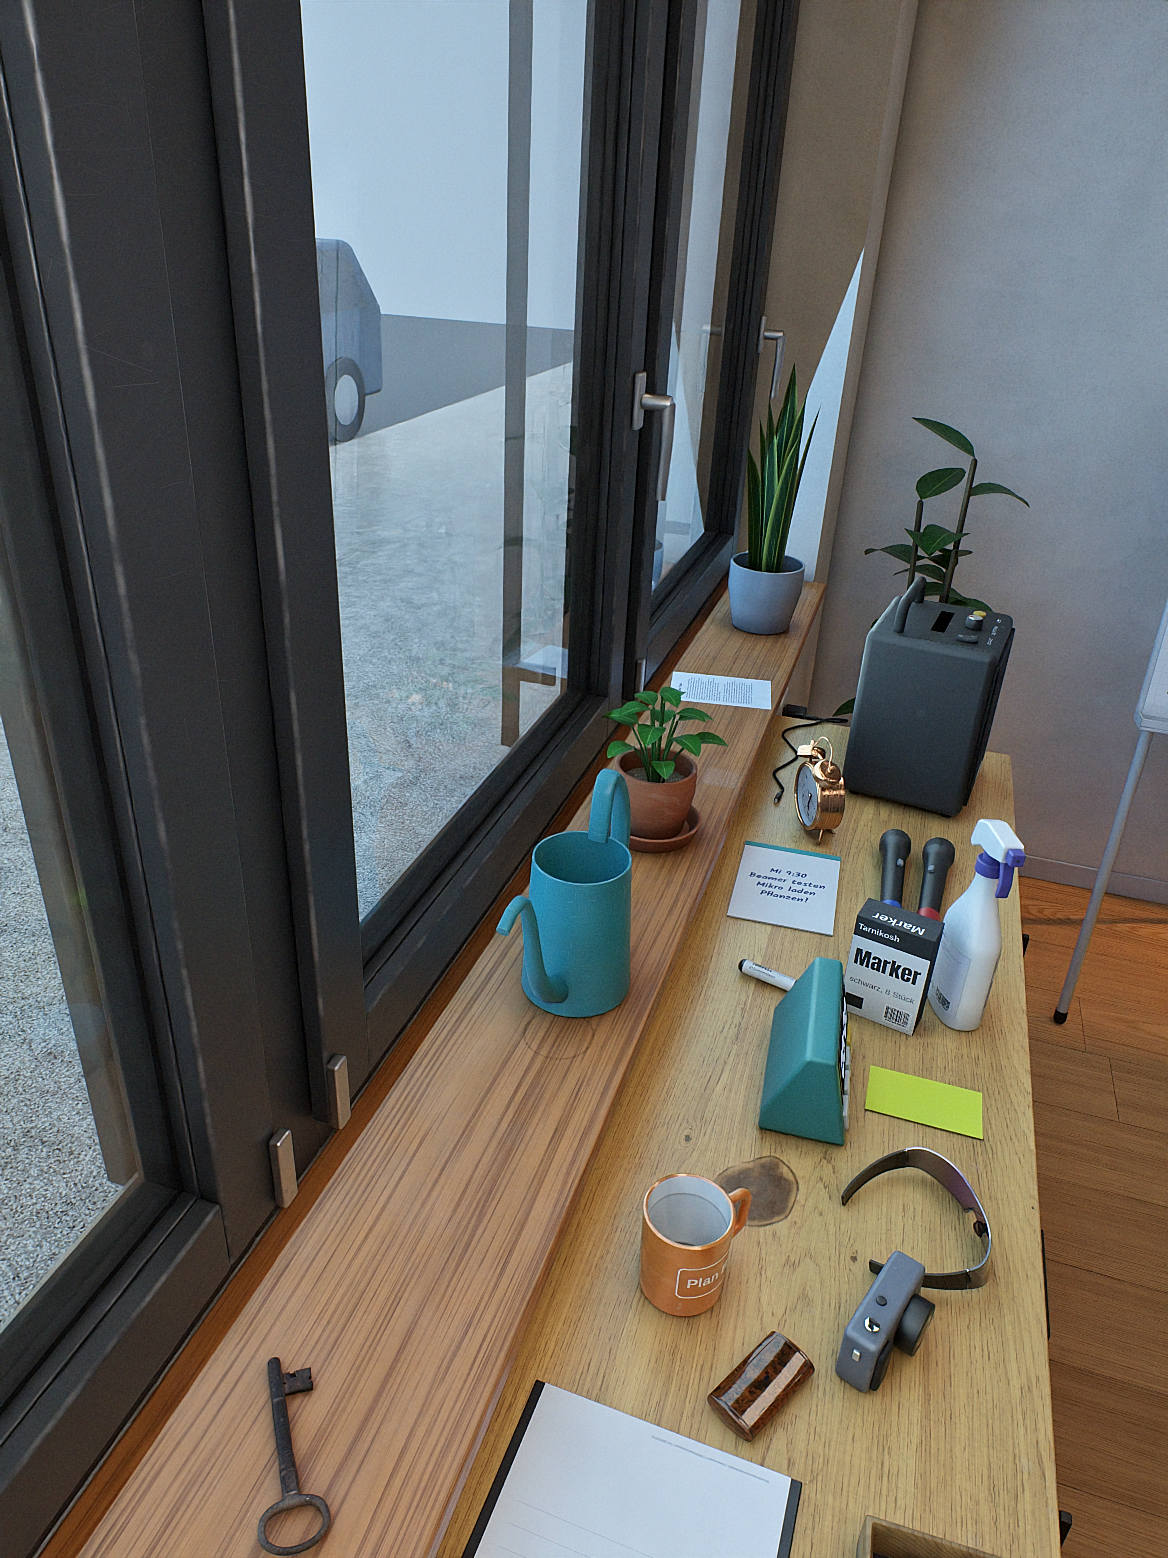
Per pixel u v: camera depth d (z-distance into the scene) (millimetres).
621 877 1082
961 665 1678
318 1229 891
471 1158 964
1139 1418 1730
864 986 1330
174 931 658
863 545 2875
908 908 1567
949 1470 867
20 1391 644
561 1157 969
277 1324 815
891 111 2196
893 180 2492
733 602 2174
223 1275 790
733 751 1705
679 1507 830
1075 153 2365
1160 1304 1915
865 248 2206
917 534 2465
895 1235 1064
